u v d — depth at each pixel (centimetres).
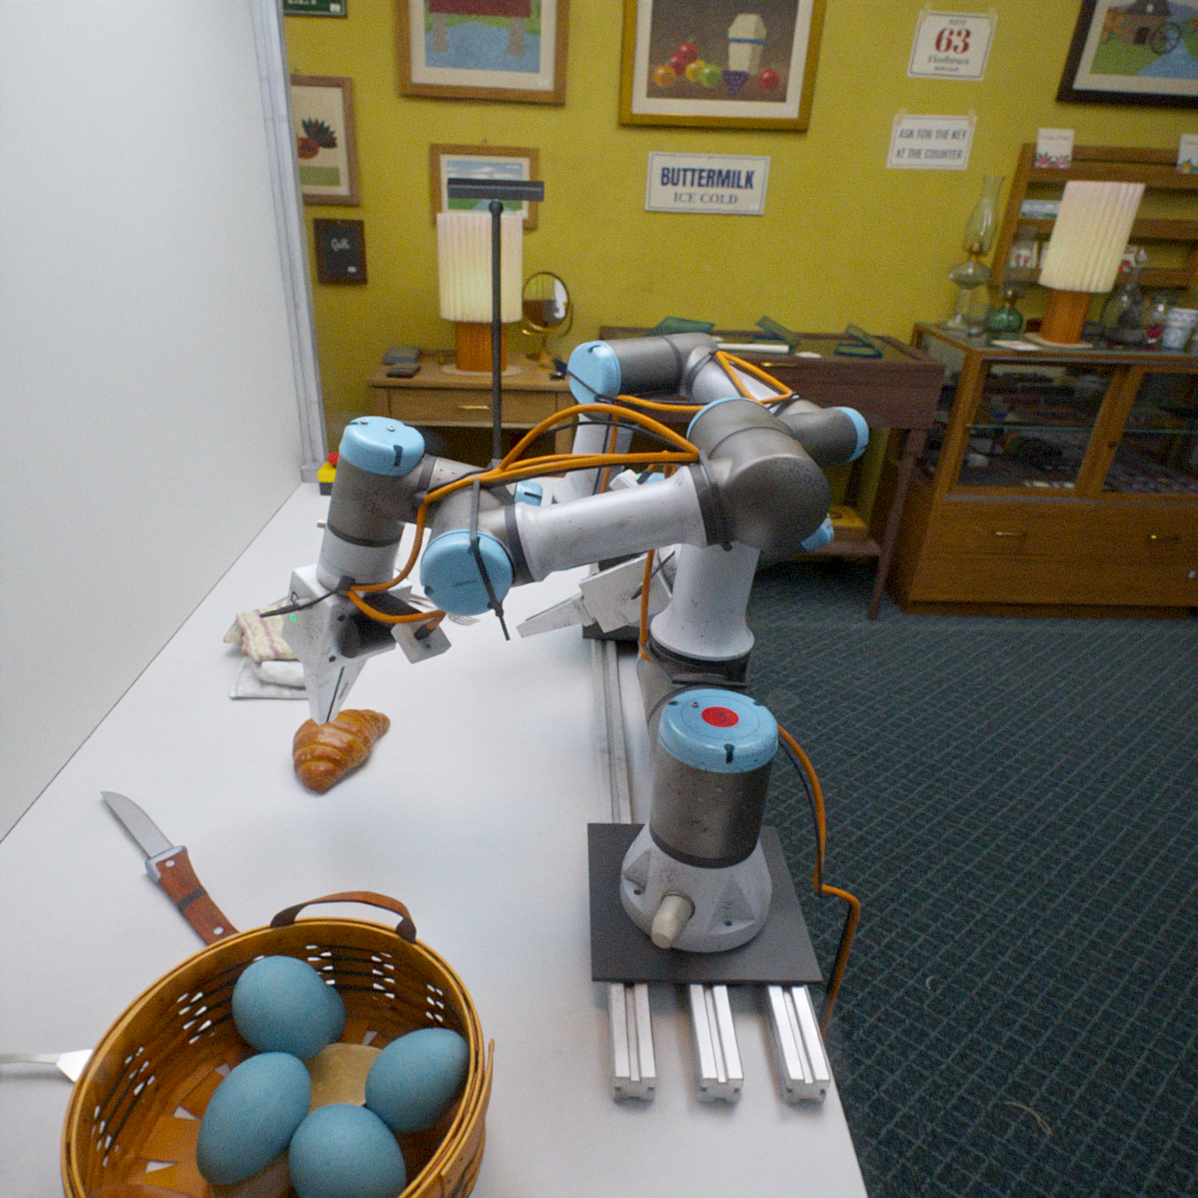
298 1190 51.8
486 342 250.9
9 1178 56.7
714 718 66.8
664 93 250.9
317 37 242.6
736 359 93.9
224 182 132.9
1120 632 285.0
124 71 102.1
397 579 69.1
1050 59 250.2
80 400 95.2
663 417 248.9
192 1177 56.9
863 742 224.6
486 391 248.5
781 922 73.9
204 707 105.1
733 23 243.1
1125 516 270.7
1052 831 196.6
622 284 277.2
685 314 282.4
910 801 204.2
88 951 72.8
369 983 67.8
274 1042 56.9
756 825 68.7
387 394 247.7
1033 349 243.3
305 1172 51.4
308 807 89.8
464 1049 56.8
